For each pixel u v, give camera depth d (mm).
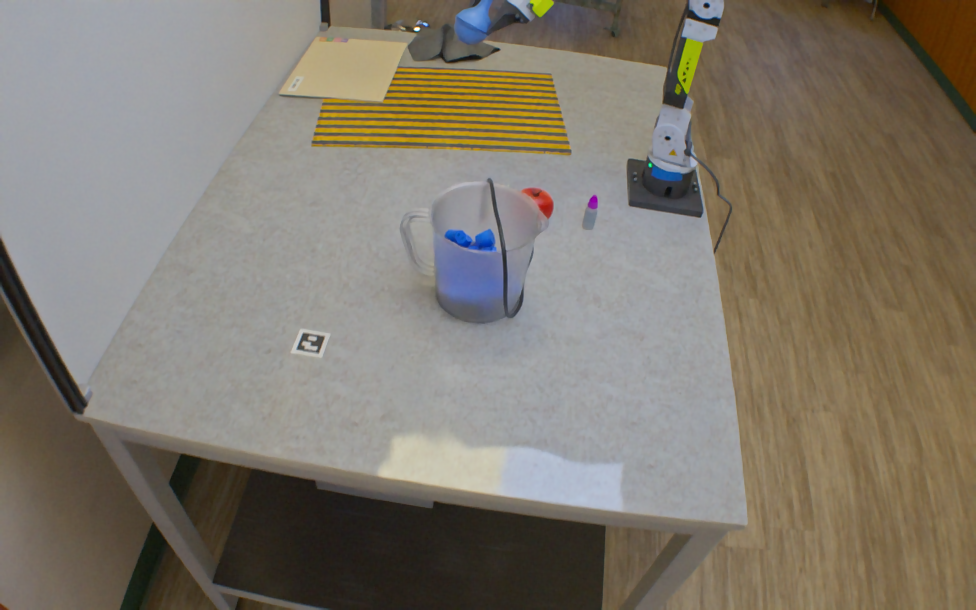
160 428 883
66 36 729
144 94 953
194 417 900
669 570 989
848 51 4138
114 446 958
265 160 1304
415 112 1441
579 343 1034
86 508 1259
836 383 2144
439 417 929
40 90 706
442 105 1467
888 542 1741
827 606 1612
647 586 1073
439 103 1472
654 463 898
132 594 1471
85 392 890
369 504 1523
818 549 1731
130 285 1014
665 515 845
